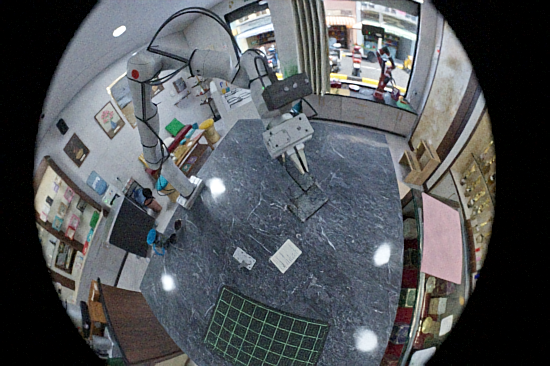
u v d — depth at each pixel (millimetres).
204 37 2031
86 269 665
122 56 1028
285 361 232
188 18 1446
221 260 510
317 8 833
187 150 1992
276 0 1196
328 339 251
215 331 330
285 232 524
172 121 2530
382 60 1082
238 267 467
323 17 988
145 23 745
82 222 885
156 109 331
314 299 353
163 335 567
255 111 1405
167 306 398
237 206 649
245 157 839
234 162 838
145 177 2224
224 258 513
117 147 1538
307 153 737
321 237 475
